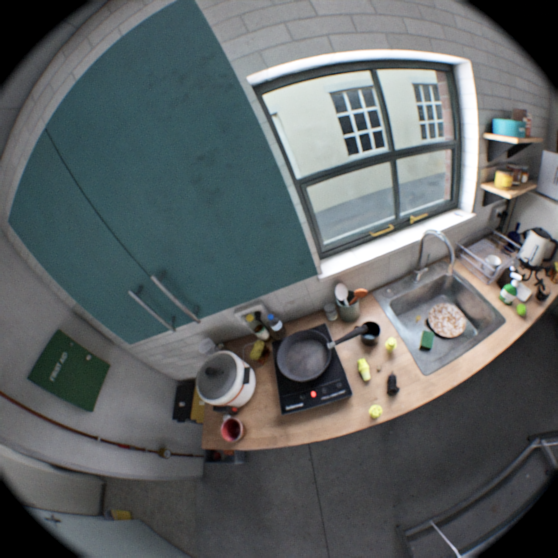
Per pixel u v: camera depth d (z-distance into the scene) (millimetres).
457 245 771
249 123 213
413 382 509
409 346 609
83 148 165
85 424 534
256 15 177
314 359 702
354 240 830
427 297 836
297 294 859
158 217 286
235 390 627
